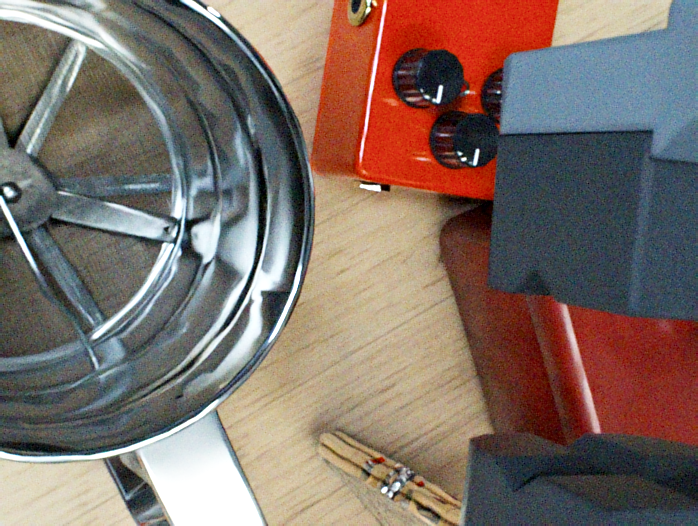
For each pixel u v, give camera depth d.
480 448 0.070
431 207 0.378
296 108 0.353
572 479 0.064
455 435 0.393
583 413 0.333
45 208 0.313
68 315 0.314
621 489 0.063
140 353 0.305
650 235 0.058
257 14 0.344
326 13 0.353
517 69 0.068
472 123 0.326
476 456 0.070
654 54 0.057
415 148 0.335
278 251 0.269
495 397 0.385
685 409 0.348
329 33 0.355
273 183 0.272
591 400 0.332
